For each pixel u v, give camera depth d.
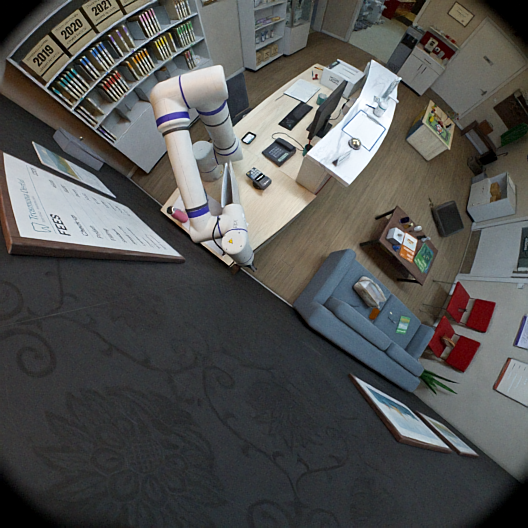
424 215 1.976
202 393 0.180
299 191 1.232
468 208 1.882
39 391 0.050
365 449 0.210
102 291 0.198
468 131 1.804
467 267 1.803
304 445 0.176
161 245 0.544
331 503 0.087
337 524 0.060
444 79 1.465
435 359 1.577
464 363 1.133
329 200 1.978
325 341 1.187
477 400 0.764
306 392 0.338
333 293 1.514
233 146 0.905
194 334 0.290
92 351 0.119
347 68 1.097
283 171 1.236
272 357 0.415
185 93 0.408
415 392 1.522
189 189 0.609
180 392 0.159
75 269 0.179
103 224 0.324
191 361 0.222
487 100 1.075
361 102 0.887
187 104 0.451
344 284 1.515
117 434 0.074
